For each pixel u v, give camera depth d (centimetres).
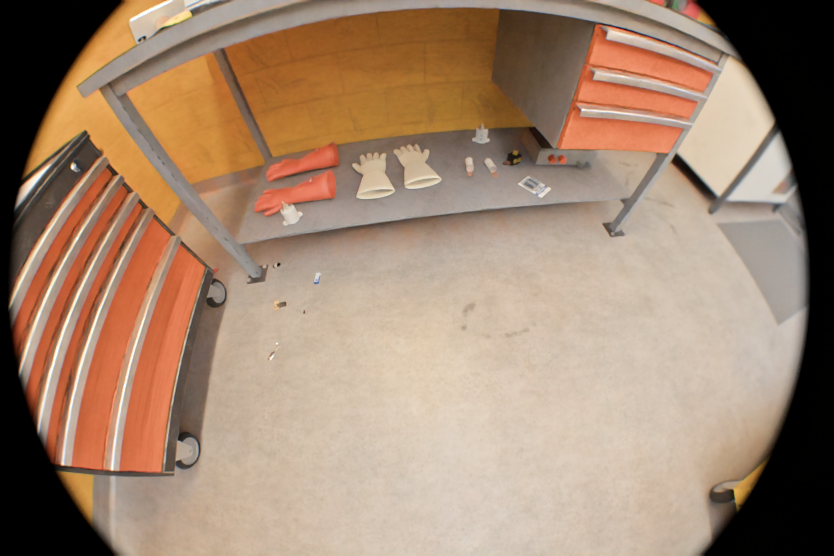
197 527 58.3
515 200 97.4
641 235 109.6
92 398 38.2
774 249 99.8
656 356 79.7
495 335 89.5
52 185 31.6
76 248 37.5
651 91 53.9
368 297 100.5
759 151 74.8
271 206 101.0
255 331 95.3
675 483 56.5
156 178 111.0
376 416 77.9
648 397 72.8
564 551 53.0
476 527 59.8
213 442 73.8
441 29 94.2
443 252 109.9
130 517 56.0
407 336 91.4
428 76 112.1
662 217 115.6
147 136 51.0
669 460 60.8
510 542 56.6
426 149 115.6
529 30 67.7
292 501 65.0
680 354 78.7
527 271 102.6
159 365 60.7
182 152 121.0
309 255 113.5
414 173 102.8
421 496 65.3
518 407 76.5
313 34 89.7
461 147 118.6
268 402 81.1
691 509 50.3
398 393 81.3
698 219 114.4
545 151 103.1
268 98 109.4
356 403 80.3
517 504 62.0
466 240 112.7
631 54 46.1
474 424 75.0
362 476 68.9
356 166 111.0
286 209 93.3
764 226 110.2
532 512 60.3
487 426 74.4
